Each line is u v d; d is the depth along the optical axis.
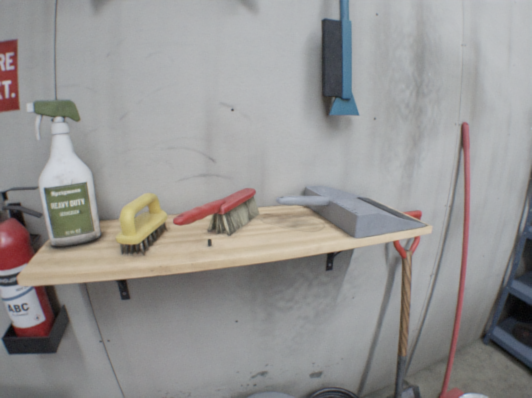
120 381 0.766
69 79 0.522
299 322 0.920
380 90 0.777
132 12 0.525
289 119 0.716
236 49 0.625
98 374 0.735
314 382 1.050
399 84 0.793
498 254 1.284
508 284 1.336
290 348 0.944
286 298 0.872
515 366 1.247
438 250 1.067
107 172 0.608
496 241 1.237
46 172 0.436
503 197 1.156
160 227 0.558
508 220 1.232
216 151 0.680
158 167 0.645
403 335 0.934
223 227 0.585
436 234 1.034
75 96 0.537
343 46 0.637
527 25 0.939
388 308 1.058
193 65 0.605
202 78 0.620
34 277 0.376
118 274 0.424
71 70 0.518
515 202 1.216
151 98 0.596
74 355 0.693
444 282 1.152
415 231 0.614
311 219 0.667
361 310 1.005
